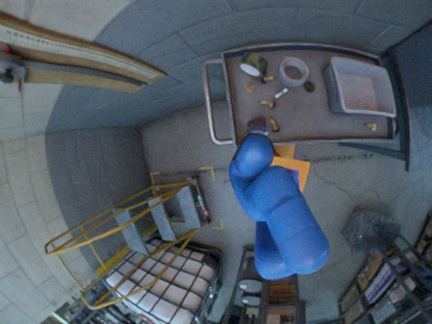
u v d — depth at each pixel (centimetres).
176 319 78.6
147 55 40.8
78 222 82.9
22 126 25.8
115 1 10.7
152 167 176.6
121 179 139.1
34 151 46.0
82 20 10.2
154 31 28.7
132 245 113.8
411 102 17.5
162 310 84.7
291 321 62.5
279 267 23.3
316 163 119.0
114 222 121.9
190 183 143.0
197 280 125.9
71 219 76.6
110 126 124.1
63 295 37.0
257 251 29.7
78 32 12.8
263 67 40.7
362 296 82.1
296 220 18.3
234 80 51.0
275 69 45.3
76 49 17.1
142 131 168.7
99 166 113.5
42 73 14.0
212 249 170.6
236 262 175.3
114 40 25.0
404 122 26.0
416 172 65.9
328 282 141.0
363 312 61.8
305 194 128.7
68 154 80.7
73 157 85.8
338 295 139.6
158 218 125.5
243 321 78.0
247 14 27.0
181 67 57.6
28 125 30.1
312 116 45.8
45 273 32.3
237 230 161.4
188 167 160.0
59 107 41.7
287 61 39.5
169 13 22.6
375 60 25.4
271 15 26.4
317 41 36.3
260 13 26.0
